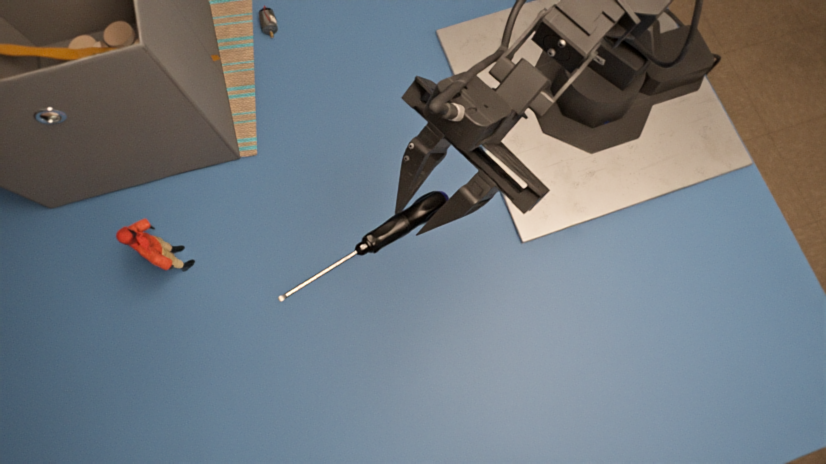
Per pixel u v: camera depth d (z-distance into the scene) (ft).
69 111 2.063
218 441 2.471
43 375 2.562
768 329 2.575
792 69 5.592
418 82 1.484
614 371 2.533
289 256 2.708
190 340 2.600
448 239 2.721
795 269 2.653
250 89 2.962
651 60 2.151
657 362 2.541
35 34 2.954
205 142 2.585
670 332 2.578
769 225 2.717
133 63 1.912
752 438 2.441
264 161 2.851
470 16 3.081
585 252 2.692
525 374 2.535
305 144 2.875
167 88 2.105
